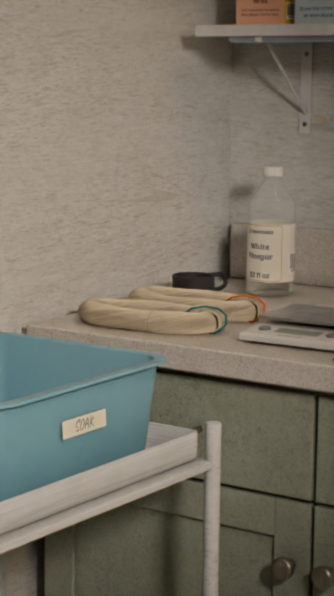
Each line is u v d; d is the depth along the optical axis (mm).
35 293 2417
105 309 2334
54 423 1875
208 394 2213
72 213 2471
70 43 2422
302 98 2720
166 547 2302
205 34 2555
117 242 2577
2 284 2351
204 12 2713
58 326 2348
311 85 2706
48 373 2167
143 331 2304
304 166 2740
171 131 2670
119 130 2549
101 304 2352
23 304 2396
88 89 2471
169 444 2023
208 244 2802
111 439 1981
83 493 1882
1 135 2313
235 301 2385
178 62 2665
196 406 2229
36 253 2409
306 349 2163
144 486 1963
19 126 2344
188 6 2672
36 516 1812
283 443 2146
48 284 2441
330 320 2218
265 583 2202
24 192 2370
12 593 2450
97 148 2506
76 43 2434
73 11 2420
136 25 2557
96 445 1957
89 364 2122
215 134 2782
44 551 2505
